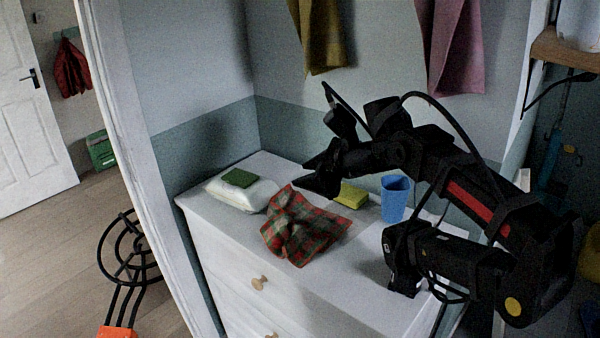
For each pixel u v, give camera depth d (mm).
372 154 549
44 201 2386
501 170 651
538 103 1478
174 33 773
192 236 972
